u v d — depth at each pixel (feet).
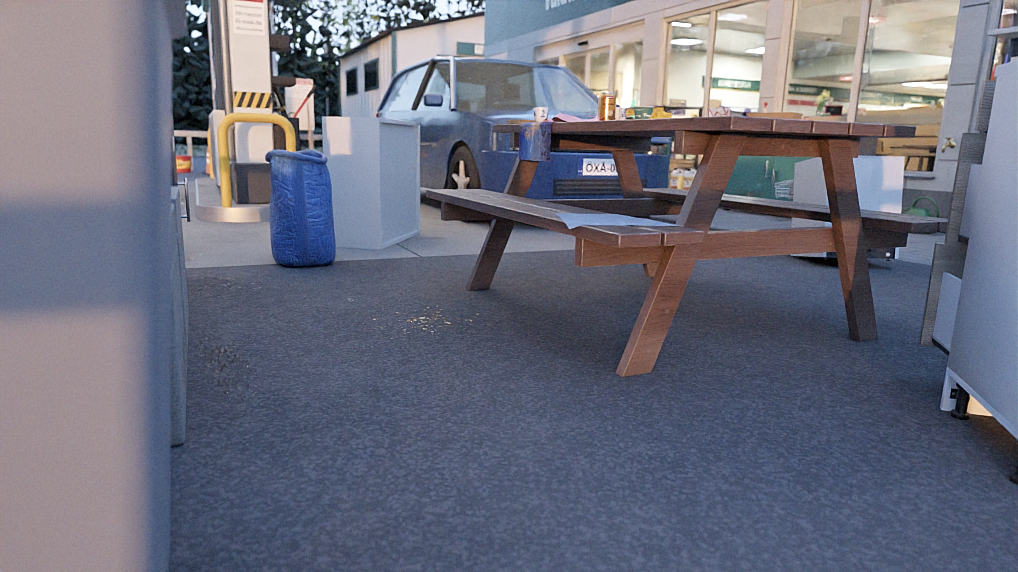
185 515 3.690
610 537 3.590
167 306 2.697
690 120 5.902
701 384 5.963
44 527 1.966
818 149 6.746
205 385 5.621
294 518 3.689
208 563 3.281
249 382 5.717
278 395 5.445
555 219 6.138
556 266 11.586
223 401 5.292
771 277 11.107
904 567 3.398
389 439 4.697
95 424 1.955
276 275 10.194
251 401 5.307
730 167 6.142
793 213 8.042
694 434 4.914
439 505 3.861
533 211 6.790
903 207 19.057
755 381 6.079
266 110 16.894
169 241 2.858
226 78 16.428
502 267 11.356
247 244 13.039
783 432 4.991
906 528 3.753
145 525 2.120
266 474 4.163
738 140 6.119
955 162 17.673
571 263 11.921
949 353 5.445
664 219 19.715
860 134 6.123
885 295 9.932
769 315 8.534
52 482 1.945
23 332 1.821
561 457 4.496
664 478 4.247
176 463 4.272
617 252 5.945
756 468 4.414
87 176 1.794
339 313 8.065
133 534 2.090
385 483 4.092
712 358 6.714
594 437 4.818
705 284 10.385
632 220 6.157
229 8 16.098
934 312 6.083
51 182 1.763
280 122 16.334
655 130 6.367
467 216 9.137
